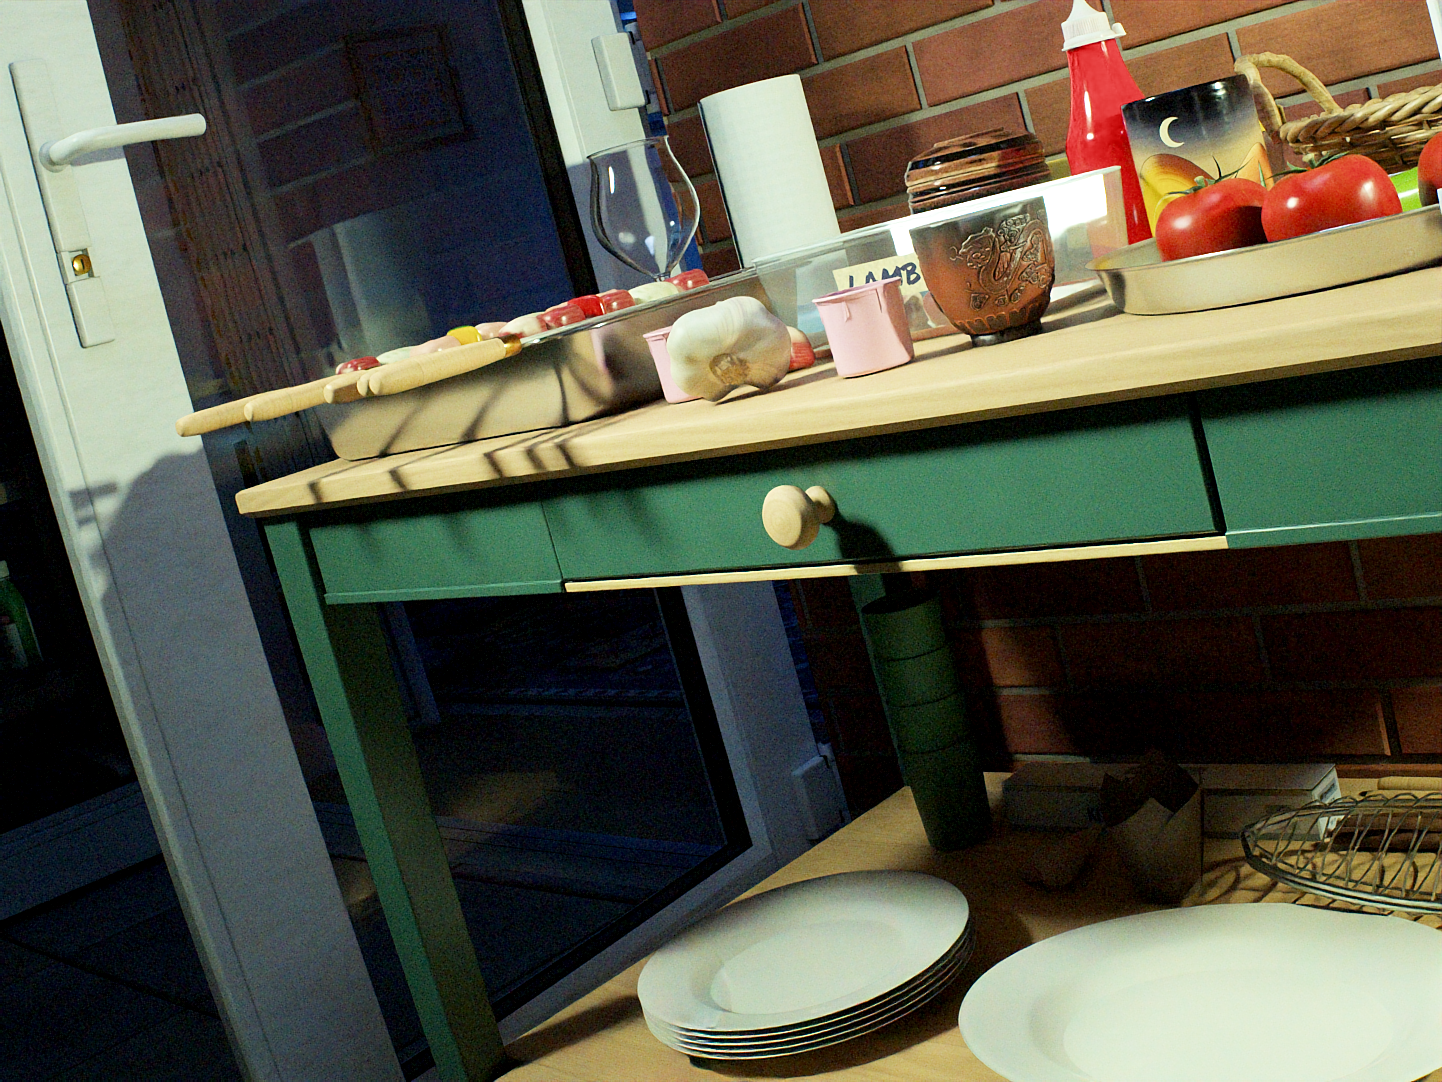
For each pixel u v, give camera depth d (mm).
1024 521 807
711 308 960
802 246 1140
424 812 1286
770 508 871
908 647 1506
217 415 1161
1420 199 810
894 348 909
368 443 1234
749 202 1610
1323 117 1082
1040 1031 1121
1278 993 1099
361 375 1021
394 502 1158
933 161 1185
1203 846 1313
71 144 1314
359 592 1213
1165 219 862
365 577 1206
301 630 1270
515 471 1027
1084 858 1396
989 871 1458
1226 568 1554
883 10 1665
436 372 979
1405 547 1430
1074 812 1485
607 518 1008
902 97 1676
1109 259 941
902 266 1016
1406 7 1322
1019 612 1726
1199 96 1014
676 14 1847
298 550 1245
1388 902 1114
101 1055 2113
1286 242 745
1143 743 1660
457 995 1283
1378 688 1482
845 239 1035
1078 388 748
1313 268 748
